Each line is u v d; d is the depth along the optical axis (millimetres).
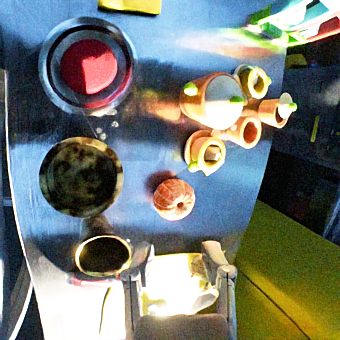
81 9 176
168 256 365
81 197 238
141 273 105
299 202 1896
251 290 644
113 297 337
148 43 226
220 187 371
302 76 1214
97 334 358
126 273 99
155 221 323
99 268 223
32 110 189
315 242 927
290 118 1353
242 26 280
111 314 353
